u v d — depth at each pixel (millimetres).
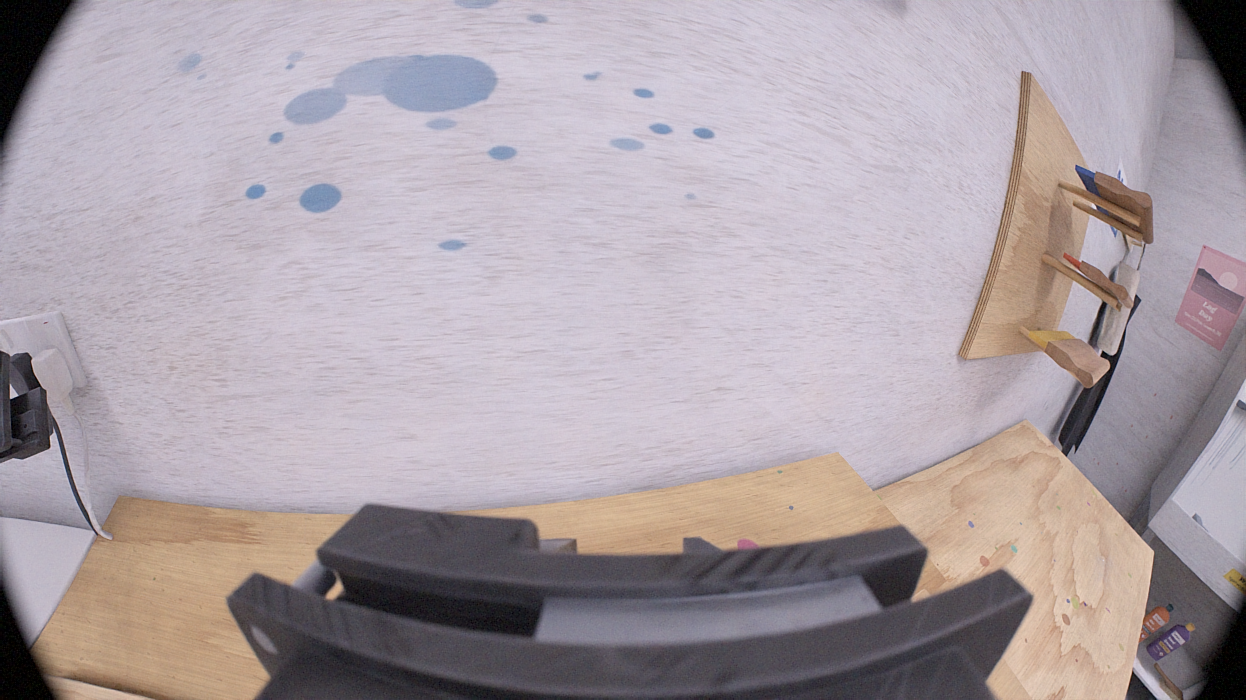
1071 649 253
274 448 269
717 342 350
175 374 204
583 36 205
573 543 99
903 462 602
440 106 203
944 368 507
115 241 132
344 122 186
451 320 274
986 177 356
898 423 527
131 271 150
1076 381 1141
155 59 92
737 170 279
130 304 159
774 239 317
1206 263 539
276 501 293
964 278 426
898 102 280
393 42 171
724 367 366
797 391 413
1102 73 326
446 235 245
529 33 195
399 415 295
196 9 91
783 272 335
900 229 352
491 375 304
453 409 307
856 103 272
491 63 199
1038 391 824
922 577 308
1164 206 700
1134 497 935
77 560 129
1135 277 678
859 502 397
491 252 260
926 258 384
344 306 243
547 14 191
